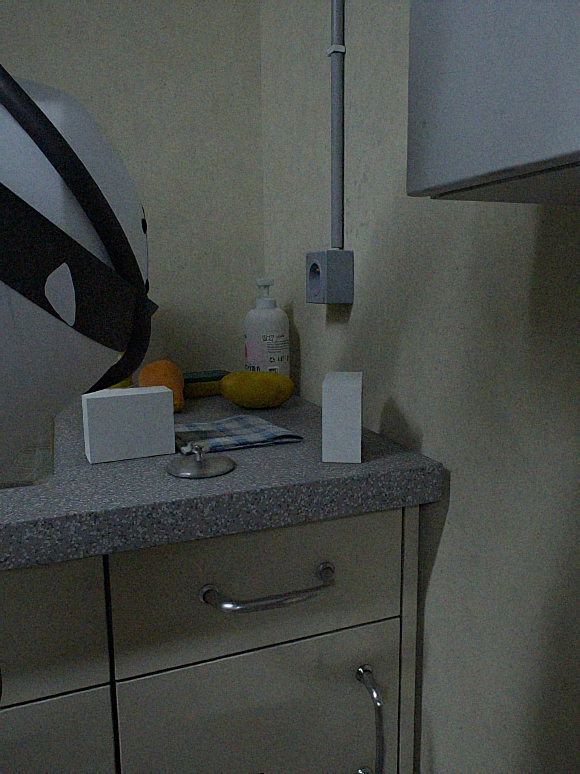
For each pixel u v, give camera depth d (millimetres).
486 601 597
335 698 673
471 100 337
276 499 568
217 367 1152
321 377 938
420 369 679
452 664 659
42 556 499
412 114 392
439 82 363
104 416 638
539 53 289
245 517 559
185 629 597
